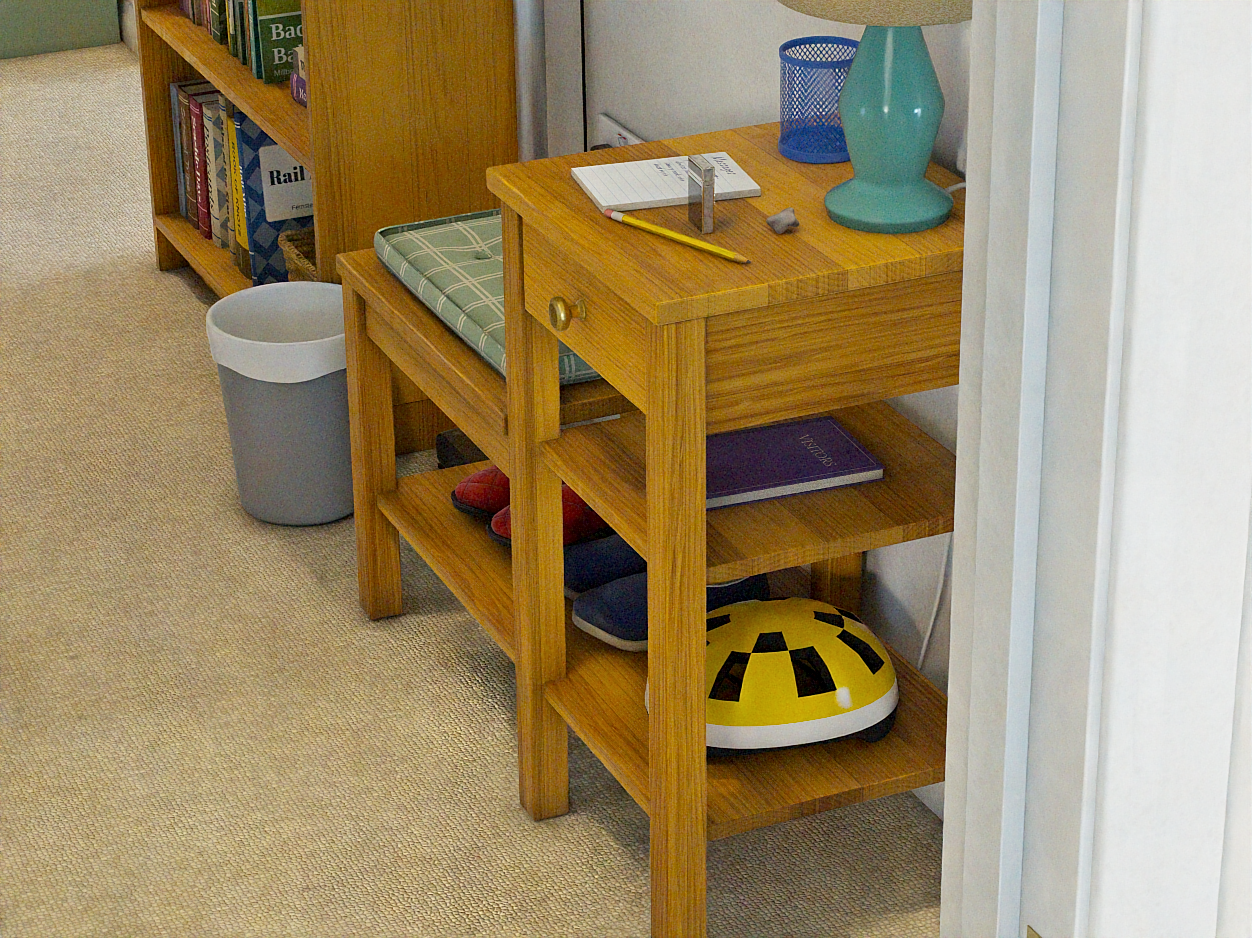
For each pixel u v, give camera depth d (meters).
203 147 4.281
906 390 2.649
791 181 2.751
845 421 2.913
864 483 2.785
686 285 2.522
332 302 3.725
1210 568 1.257
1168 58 1.156
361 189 3.701
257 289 3.715
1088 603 1.264
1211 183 1.180
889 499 2.755
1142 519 1.238
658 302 2.491
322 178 3.674
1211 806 1.310
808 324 2.579
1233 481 1.244
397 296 3.182
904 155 2.615
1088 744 1.288
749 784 2.807
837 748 2.865
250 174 4.100
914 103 2.592
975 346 1.312
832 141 2.785
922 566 3.015
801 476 2.768
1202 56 1.156
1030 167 1.217
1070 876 1.322
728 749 2.822
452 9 3.660
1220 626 1.271
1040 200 1.225
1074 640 1.280
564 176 2.771
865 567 3.134
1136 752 1.285
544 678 2.987
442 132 3.717
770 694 2.812
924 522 2.715
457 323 3.044
